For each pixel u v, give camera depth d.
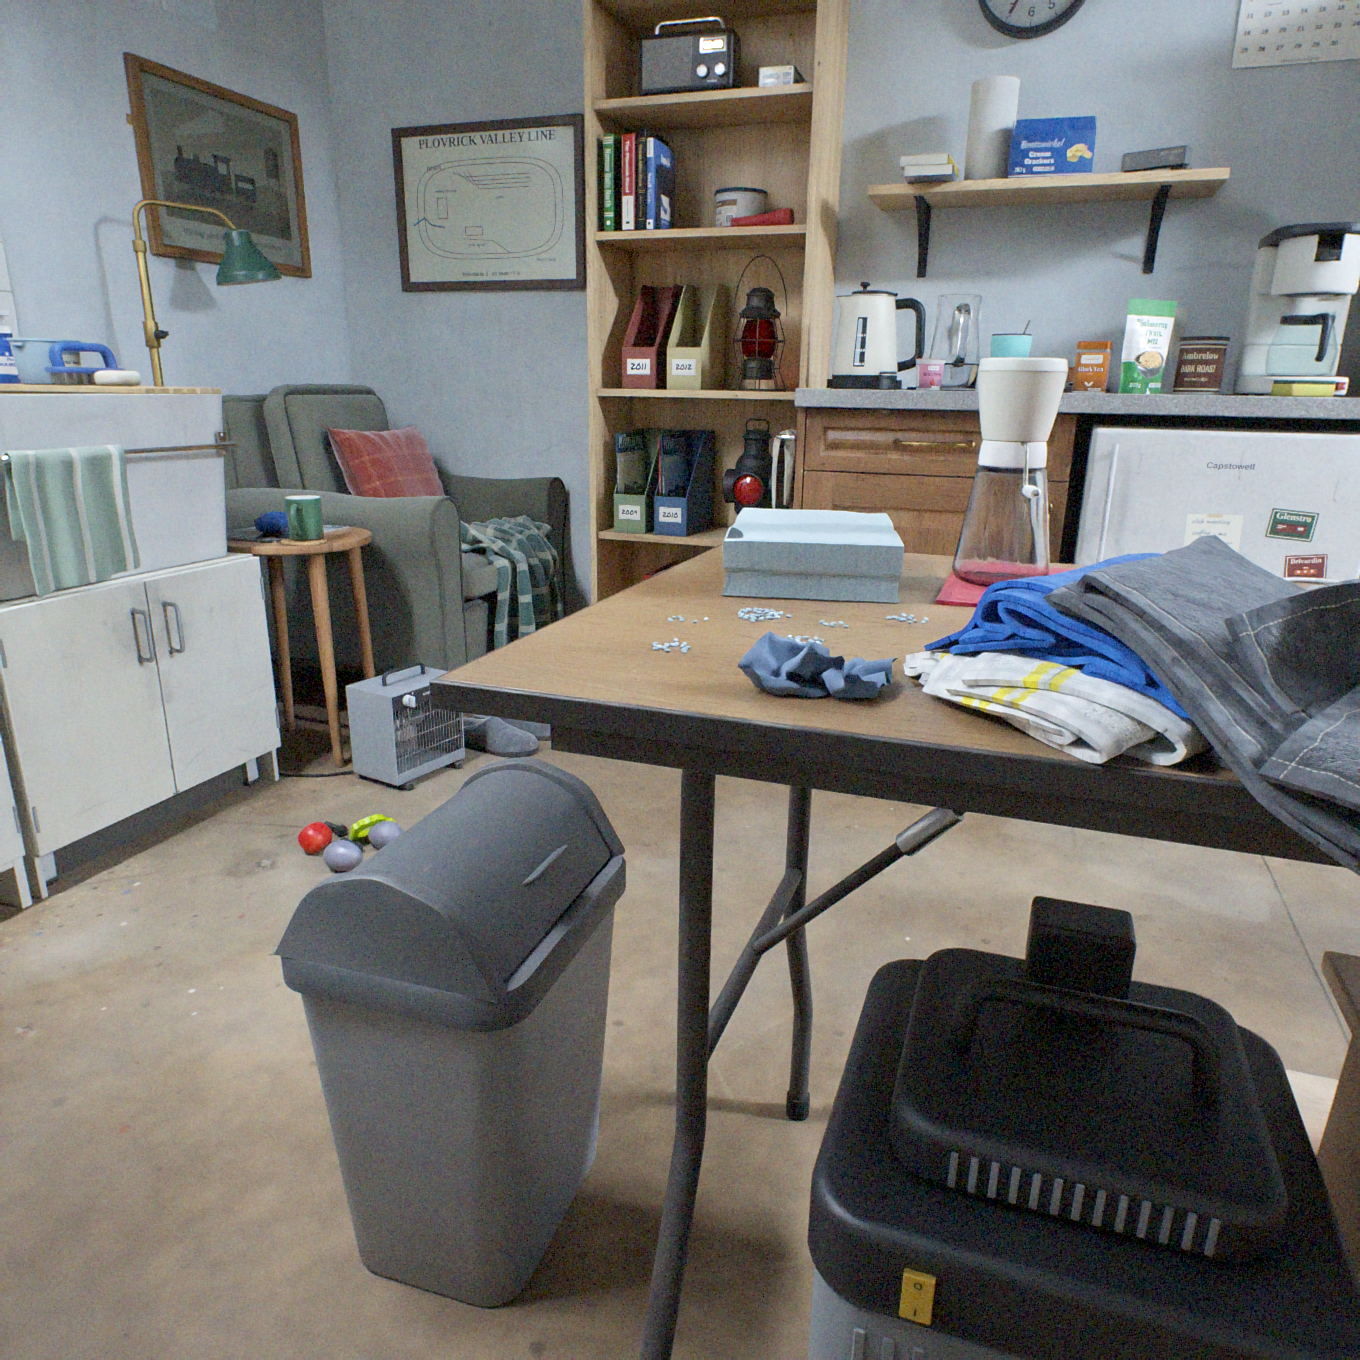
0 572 1.651
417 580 2.544
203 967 1.576
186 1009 1.470
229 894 1.800
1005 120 2.322
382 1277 1.036
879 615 0.771
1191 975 1.599
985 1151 0.643
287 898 1.789
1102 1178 0.620
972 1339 0.630
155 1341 0.963
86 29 2.282
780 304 2.746
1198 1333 0.574
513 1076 0.907
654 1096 1.307
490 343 3.093
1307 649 0.465
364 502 2.541
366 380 3.280
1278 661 0.459
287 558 2.662
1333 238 2.004
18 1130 1.230
